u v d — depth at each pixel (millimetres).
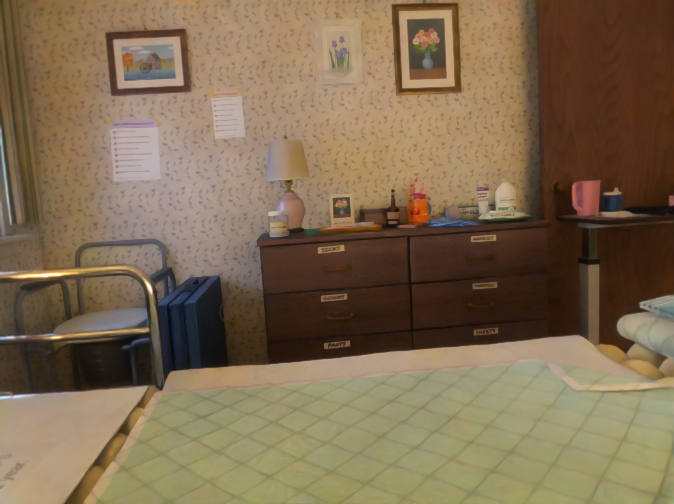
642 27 2303
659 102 2365
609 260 2387
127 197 2301
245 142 2321
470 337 2035
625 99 2319
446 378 778
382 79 2345
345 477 525
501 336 2047
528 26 2379
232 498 499
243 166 2333
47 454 610
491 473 512
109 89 2241
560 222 2303
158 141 2286
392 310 1993
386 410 681
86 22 2200
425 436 601
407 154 2395
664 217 1901
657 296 2476
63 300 2236
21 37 2034
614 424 596
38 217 2108
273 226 1961
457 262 1995
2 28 1903
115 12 2207
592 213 2144
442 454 558
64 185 2269
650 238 2431
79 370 2369
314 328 1972
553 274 2322
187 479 538
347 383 783
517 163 2449
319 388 771
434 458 549
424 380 777
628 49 2297
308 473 536
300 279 1945
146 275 915
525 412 648
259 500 493
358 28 2296
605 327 2421
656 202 2418
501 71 2392
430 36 2336
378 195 2405
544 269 2031
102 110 2248
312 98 2326
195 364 1774
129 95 2252
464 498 474
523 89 2411
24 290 1889
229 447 603
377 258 1964
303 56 2302
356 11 2300
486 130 2417
